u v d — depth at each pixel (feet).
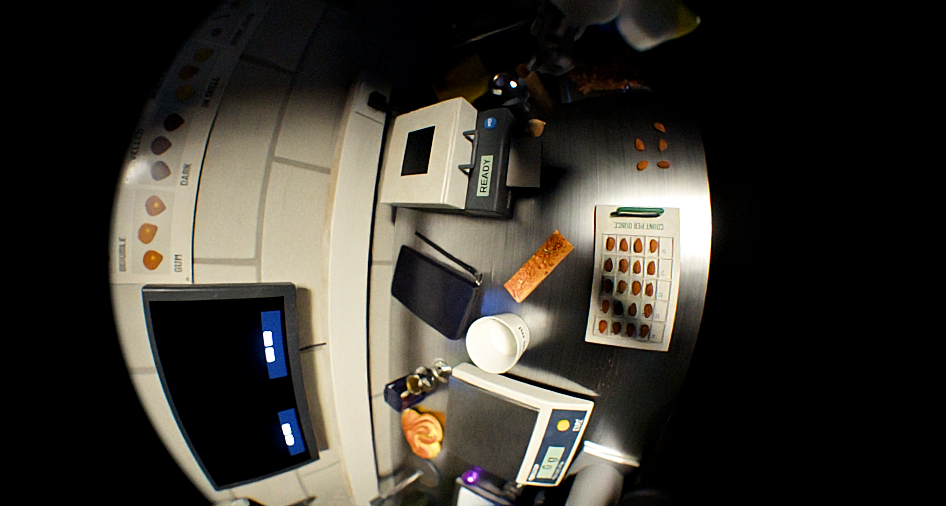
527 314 1.369
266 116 1.095
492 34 1.501
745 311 1.820
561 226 1.258
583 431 1.078
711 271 2.317
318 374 1.573
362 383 1.730
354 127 1.488
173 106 0.550
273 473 0.919
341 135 1.483
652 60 0.810
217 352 0.798
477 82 1.554
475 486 1.475
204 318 0.756
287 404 1.112
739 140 1.751
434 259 1.817
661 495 1.151
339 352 1.561
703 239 0.764
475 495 1.418
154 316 0.517
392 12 1.636
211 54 0.618
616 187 1.061
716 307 2.215
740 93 1.467
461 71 1.649
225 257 1.027
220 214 0.977
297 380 1.189
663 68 0.778
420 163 1.289
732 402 1.660
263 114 1.074
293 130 1.273
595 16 0.319
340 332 1.568
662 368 0.858
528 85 1.218
